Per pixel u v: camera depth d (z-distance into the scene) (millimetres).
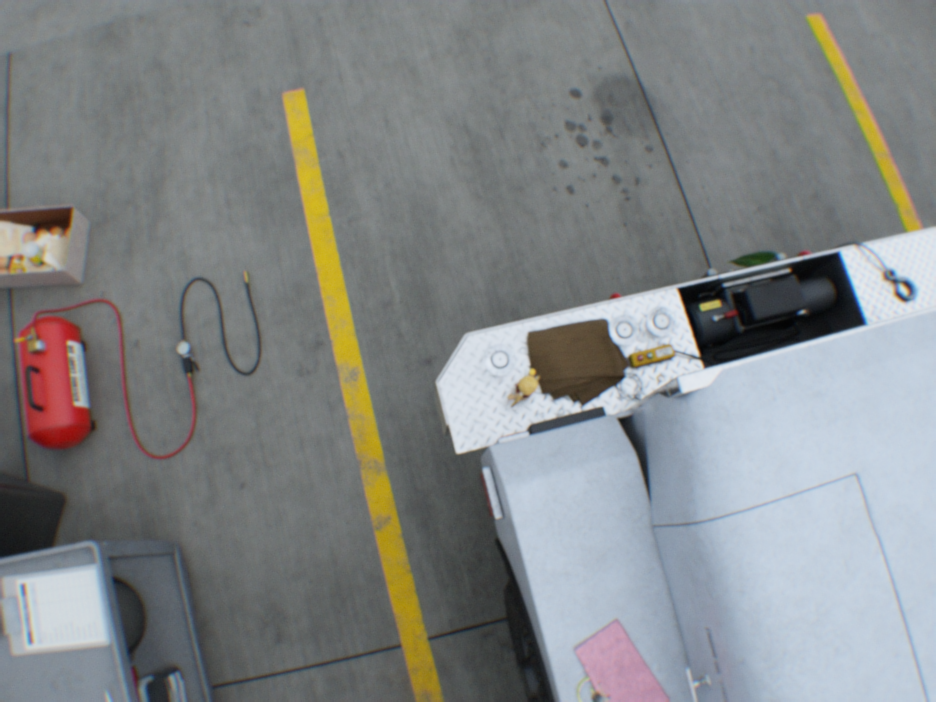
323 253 2917
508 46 3219
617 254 2986
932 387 1489
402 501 2692
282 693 2491
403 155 3047
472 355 2061
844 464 1436
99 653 1759
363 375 2802
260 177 2989
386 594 2604
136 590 2406
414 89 3133
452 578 2631
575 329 2061
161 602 2402
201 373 2769
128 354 2771
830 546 1381
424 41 3202
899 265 2216
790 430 1465
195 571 2582
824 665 1303
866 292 2183
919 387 1491
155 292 2840
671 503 1587
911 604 1334
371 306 2873
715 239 3030
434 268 2927
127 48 3128
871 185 3156
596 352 2049
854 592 1348
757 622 1351
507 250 2963
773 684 1310
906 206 3141
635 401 2053
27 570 1799
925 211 3144
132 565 2427
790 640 1323
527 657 2267
